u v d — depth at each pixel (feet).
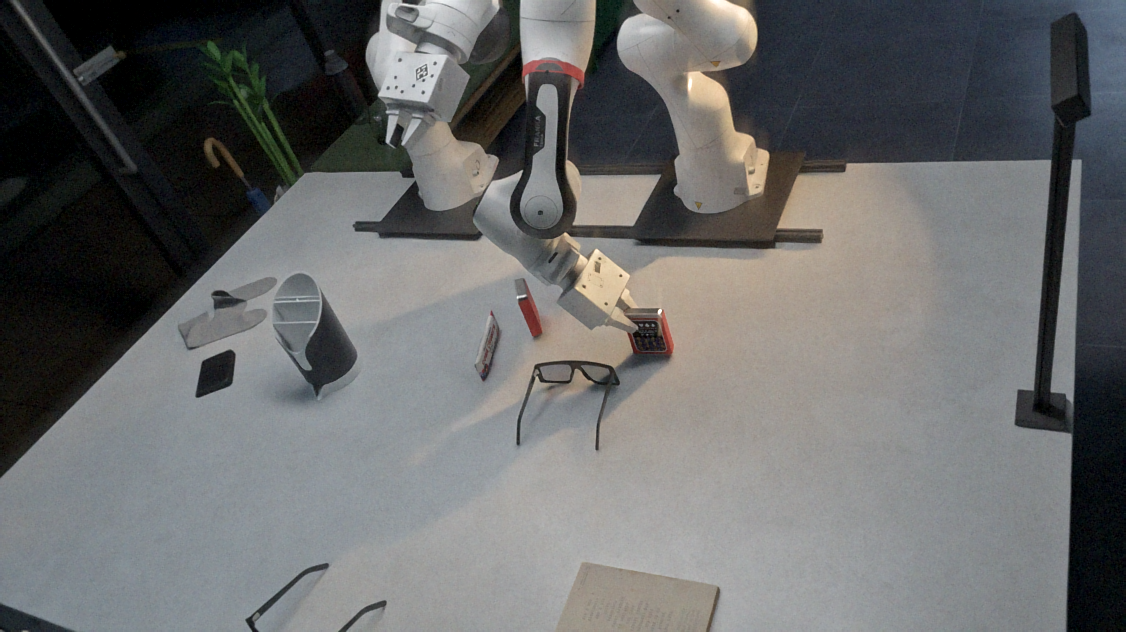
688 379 4.731
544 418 4.822
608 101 12.690
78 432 6.001
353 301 6.242
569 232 6.032
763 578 3.734
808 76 11.590
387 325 5.904
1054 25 3.039
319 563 4.505
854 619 3.490
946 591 3.469
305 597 4.366
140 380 6.265
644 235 5.683
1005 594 3.395
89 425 6.026
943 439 3.994
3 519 5.522
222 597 4.521
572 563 4.065
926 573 3.547
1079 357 7.041
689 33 4.821
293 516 4.811
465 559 4.258
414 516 4.559
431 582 4.214
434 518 4.510
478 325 5.618
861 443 4.105
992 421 3.991
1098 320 7.262
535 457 4.626
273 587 4.474
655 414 4.610
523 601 3.988
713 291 5.211
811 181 5.751
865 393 4.318
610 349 5.089
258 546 4.718
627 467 4.397
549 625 3.858
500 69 11.589
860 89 10.982
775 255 5.296
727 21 4.819
